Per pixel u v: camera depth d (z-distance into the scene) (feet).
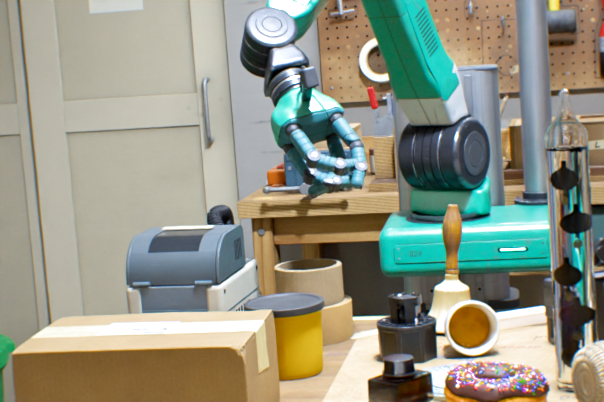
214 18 11.909
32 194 12.611
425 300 7.905
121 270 12.434
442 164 7.215
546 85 7.613
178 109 12.091
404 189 7.852
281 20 6.100
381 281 11.866
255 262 6.158
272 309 5.198
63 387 4.525
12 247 12.750
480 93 7.695
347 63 11.577
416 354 5.336
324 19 11.565
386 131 10.131
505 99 10.609
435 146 7.233
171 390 4.462
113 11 12.108
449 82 7.152
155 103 12.127
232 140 12.028
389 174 10.106
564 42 11.188
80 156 12.363
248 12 11.777
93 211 12.410
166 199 12.253
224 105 11.999
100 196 12.377
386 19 6.928
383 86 11.541
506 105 11.439
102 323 4.876
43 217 12.493
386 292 11.871
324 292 5.751
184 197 12.215
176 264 5.689
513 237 7.087
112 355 4.480
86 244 12.469
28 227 12.689
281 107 5.900
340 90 11.621
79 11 12.175
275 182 10.624
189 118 12.082
